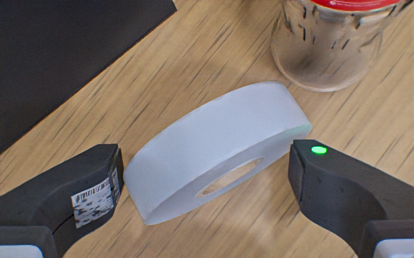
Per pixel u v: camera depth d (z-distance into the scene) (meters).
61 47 0.183
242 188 0.181
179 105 0.197
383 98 0.178
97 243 0.188
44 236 0.075
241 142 0.110
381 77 0.181
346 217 0.115
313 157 0.125
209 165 0.110
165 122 0.196
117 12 0.188
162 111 0.198
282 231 0.173
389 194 0.101
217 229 0.179
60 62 0.189
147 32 0.208
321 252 0.168
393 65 0.181
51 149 0.205
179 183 0.113
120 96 0.205
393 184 0.106
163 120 0.197
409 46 0.182
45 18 0.168
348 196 0.112
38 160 0.205
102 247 0.187
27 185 0.112
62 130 0.207
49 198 0.107
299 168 0.127
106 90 0.207
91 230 0.125
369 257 0.074
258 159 0.140
